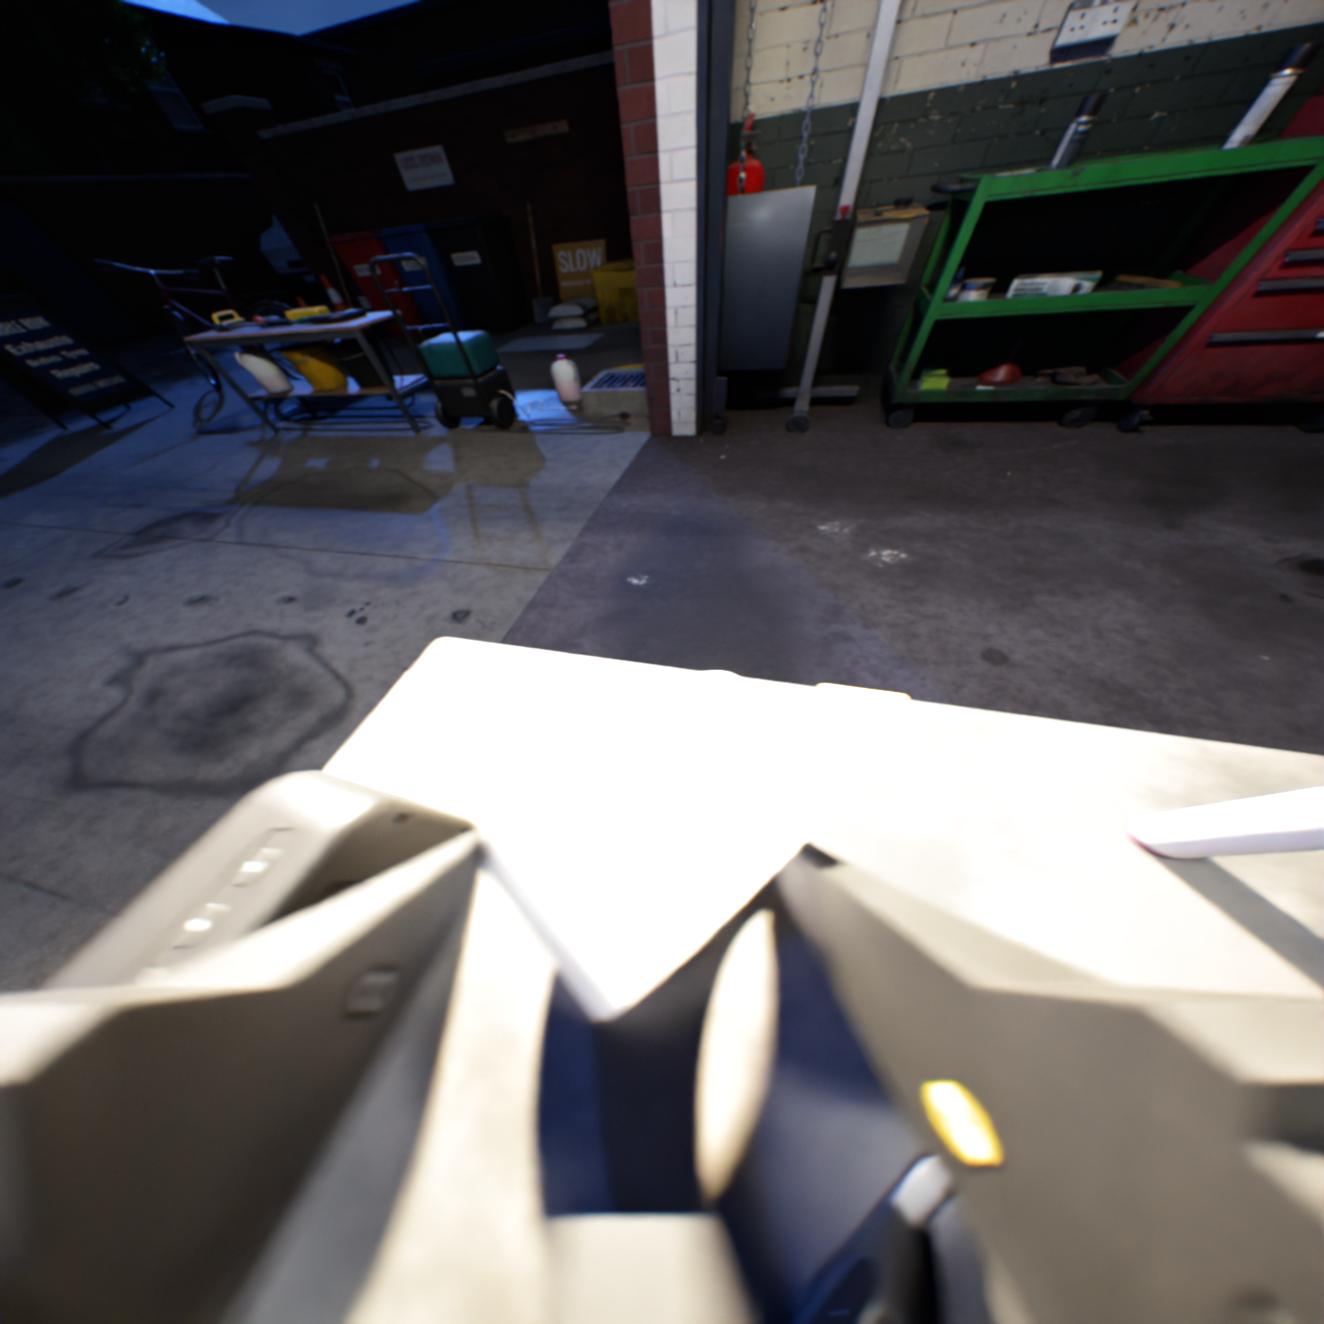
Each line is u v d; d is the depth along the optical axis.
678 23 1.118
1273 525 1.259
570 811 0.094
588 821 0.091
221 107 3.830
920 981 0.061
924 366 2.012
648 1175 0.115
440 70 5.671
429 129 3.710
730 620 1.202
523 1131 0.123
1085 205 1.511
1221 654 0.974
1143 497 1.415
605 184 3.762
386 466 2.231
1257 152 1.114
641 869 0.084
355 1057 0.063
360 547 1.679
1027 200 1.530
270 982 0.052
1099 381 1.750
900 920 0.066
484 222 3.681
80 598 1.615
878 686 1.003
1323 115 1.167
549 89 3.363
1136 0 1.181
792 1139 0.117
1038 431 1.807
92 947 0.096
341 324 2.105
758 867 0.079
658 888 0.081
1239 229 1.339
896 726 0.200
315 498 2.038
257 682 1.210
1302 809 0.114
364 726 0.230
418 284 4.196
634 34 1.148
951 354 1.974
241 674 1.240
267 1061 0.050
